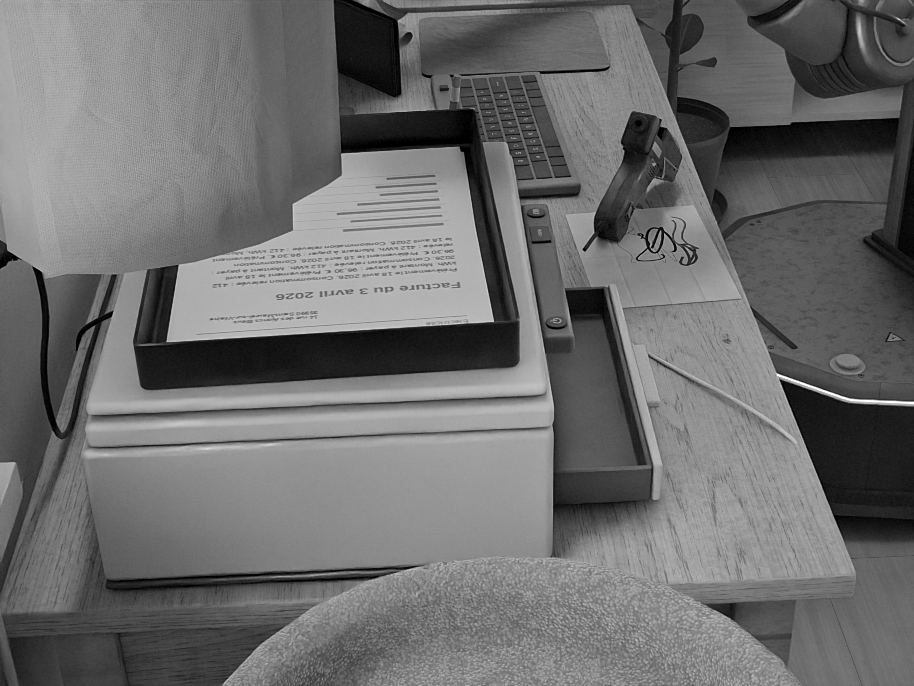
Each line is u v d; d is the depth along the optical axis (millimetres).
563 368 1199
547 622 844
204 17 723
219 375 939
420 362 946
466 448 956
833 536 1040
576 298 1258
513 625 846
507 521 989
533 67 1754
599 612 832
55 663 1208
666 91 3071
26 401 1155
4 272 1111
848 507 2151
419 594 832
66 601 1004
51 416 1074
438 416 942
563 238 1411
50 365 1234
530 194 1478
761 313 2205
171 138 741
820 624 2022
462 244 1077
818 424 2095
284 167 788
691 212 1446
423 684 819
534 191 1476
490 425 947
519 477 970
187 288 1034
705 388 1196
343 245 1080
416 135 1220
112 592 1010
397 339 935
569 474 1046
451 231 1094
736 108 3098
